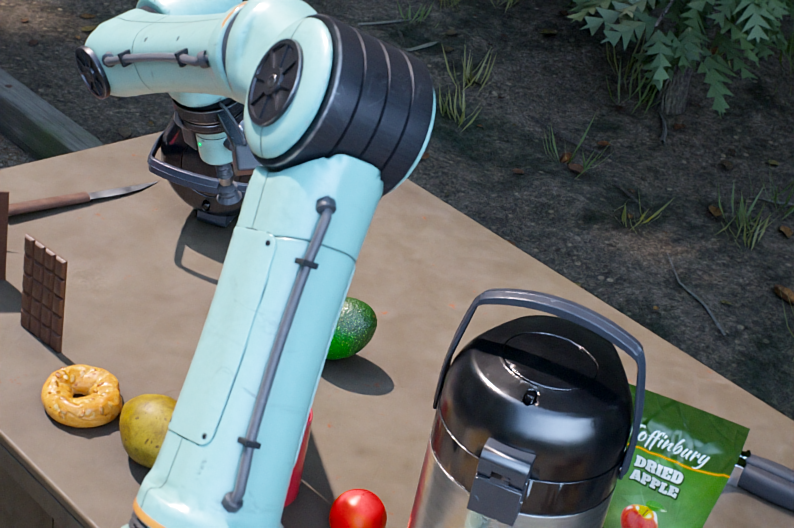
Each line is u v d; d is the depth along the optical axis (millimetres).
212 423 861
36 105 3928
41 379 1528
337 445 1522
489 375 1137
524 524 1145
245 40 978
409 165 896
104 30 1188
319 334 881
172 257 1788
